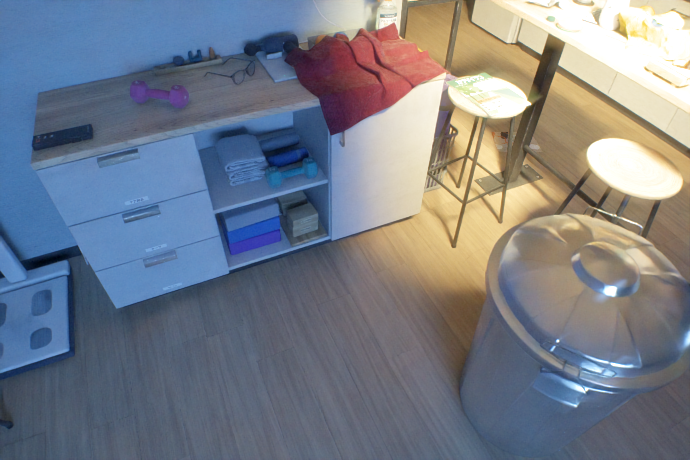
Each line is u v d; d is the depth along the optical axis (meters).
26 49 1.415
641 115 2.827
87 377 1.621
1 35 1.357
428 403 1.588
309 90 1.528
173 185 1.488
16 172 1.666
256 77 1.597
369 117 1.648
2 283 1.819
